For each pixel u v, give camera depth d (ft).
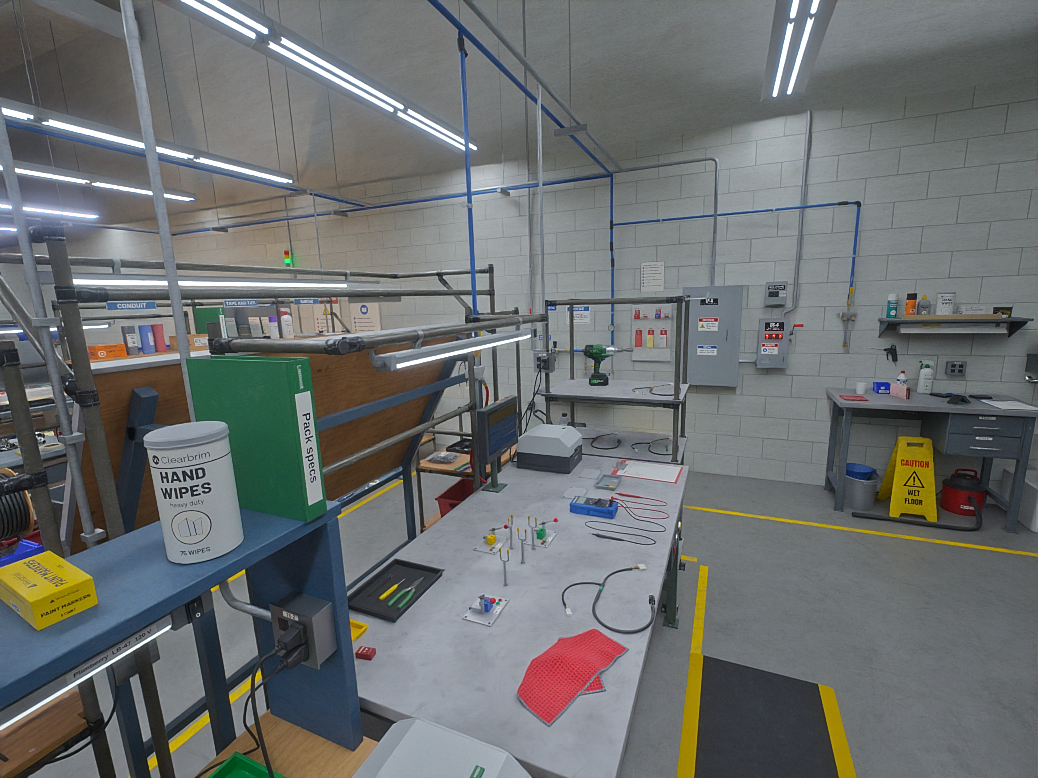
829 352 13.630
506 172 16.475
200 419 3.030
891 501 12.279
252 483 2.940
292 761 3.254
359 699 3.582
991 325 11.693
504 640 4.107
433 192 17.750
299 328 21.796
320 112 19.423
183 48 21.788
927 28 11.742
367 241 19.368
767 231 13.685
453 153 17.415
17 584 2.025
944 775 5.764
